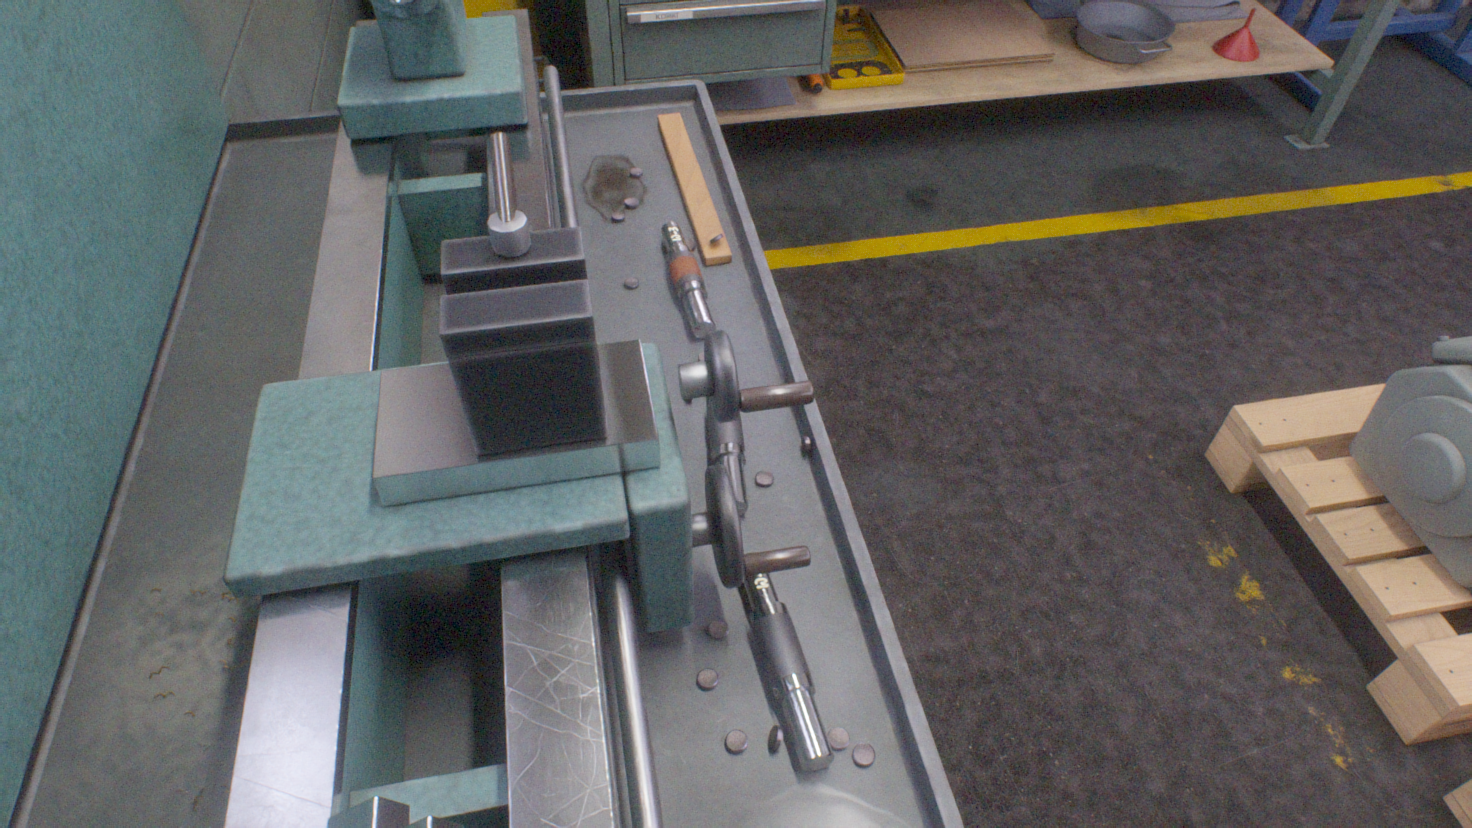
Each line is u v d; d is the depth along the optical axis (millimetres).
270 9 1565
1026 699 1495
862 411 1913
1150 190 2460
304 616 543
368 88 873
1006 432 1879
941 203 2409
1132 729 1464
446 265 518
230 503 790
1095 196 2439
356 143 882
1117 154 2575
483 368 504
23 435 654
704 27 2022
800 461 830
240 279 988
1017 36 2559
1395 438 1498
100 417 758
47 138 735
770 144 2587
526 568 567
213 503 790
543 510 566
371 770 561
